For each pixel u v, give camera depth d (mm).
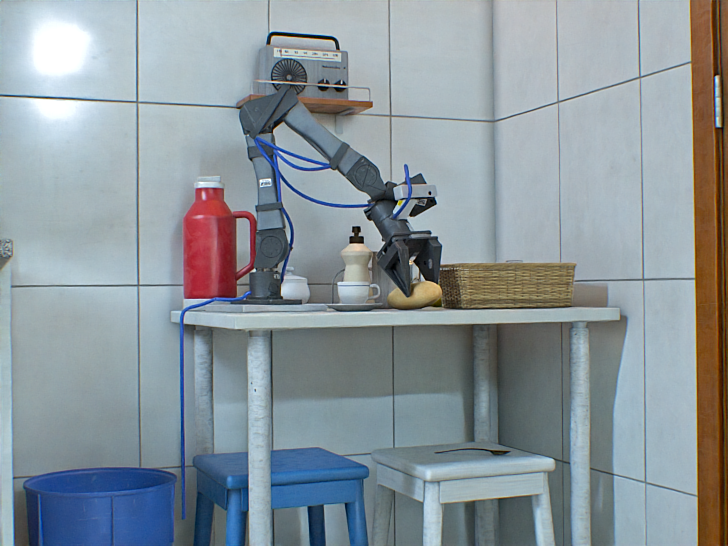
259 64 2429
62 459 2290
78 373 2306
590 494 2305
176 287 2389
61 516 1996
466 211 2661
